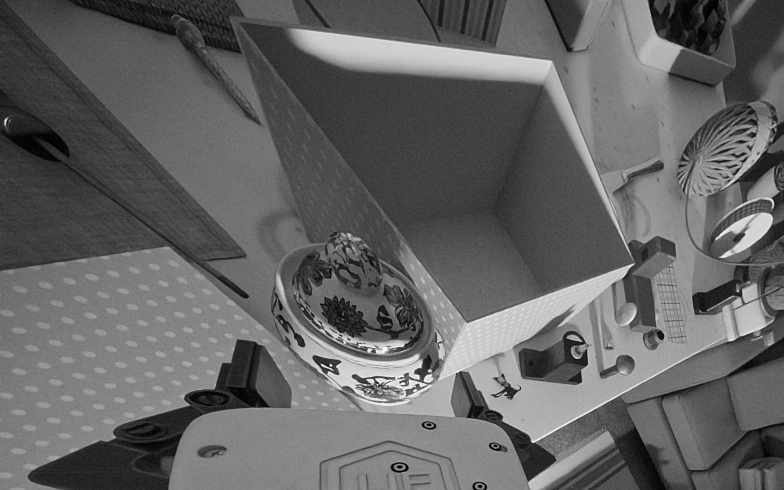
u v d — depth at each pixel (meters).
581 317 0.301
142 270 0.125
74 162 0.117
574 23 0.239
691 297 0.406
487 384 0.252
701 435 1.118
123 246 0.138
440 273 0.218
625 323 0.318
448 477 0.080
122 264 0.122
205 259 0.153
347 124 0.130
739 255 0.467
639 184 0.323
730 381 1.139
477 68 0.136
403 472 0.075
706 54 0.350
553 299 0.182
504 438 0.102
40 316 0.113
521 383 0.270
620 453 1.472
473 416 0.130
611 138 0.294
